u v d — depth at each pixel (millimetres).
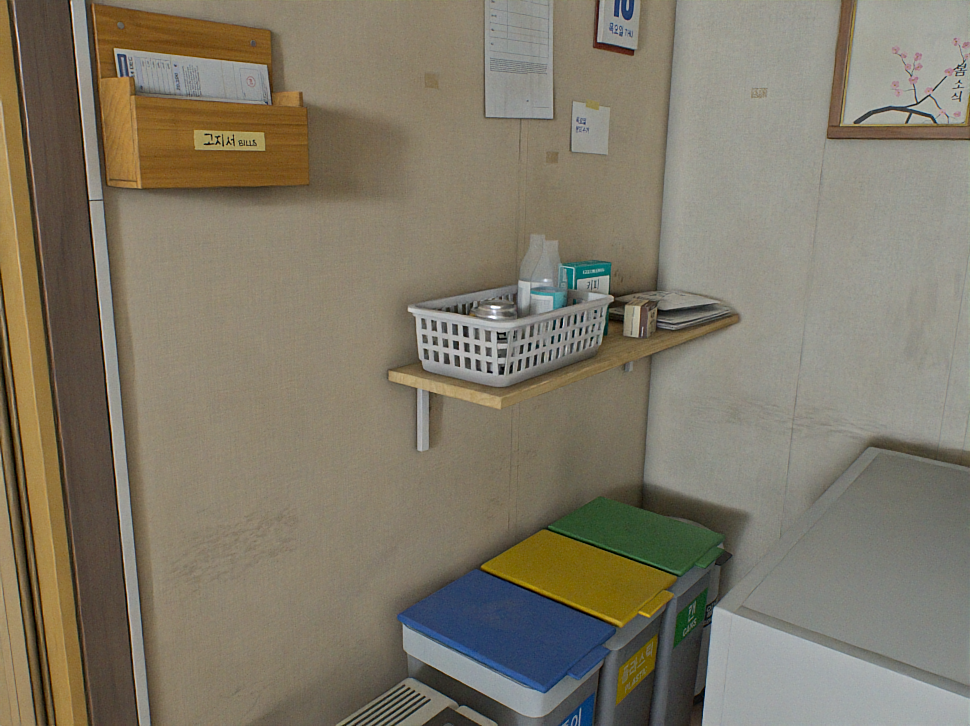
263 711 1292
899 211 1725
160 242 1027
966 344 1690
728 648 1016
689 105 1971
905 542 1201
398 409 1421
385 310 1357
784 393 1948
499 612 1455
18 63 866
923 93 1647
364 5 1217
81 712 1044
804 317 1887
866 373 1823
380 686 1507
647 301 1692
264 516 1229
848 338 1835
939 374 1731
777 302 1921
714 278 2008
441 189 1414
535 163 1614
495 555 1732
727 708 1033
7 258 915
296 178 1078
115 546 1040
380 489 1419
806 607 1022
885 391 1805
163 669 1134
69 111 910
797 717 977
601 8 1686
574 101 1681
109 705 1070
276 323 1188
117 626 1060
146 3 964
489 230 1536
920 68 1643
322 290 1245
